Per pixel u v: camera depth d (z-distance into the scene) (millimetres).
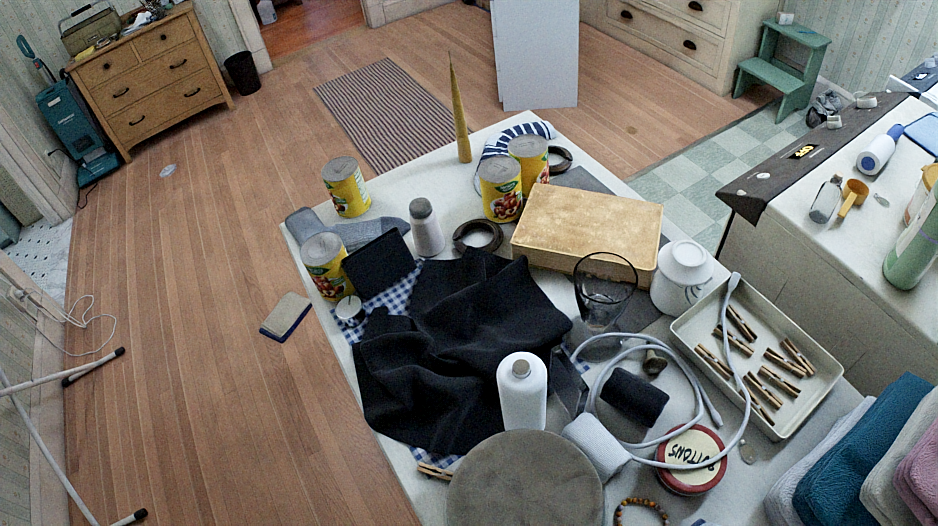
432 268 863
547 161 922
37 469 1384
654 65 2925
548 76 2538
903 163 820
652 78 2823
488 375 685
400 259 837
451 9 3810
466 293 777
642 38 2967
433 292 832
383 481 1482
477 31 3461
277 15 4346
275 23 4196
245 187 2552
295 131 2849
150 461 1566
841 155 850
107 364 1872
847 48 2177
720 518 552
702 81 2708
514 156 901
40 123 2584
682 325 738
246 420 1659
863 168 807
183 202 2549
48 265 2371
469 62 3145
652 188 2201
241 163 2710
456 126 989
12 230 2554
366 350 736
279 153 2718
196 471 1536
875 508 369
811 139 944
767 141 2351
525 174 919
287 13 4333
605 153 2393
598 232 820
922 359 598
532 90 2607
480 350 714
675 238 862
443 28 3564
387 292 854
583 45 3167
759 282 888
